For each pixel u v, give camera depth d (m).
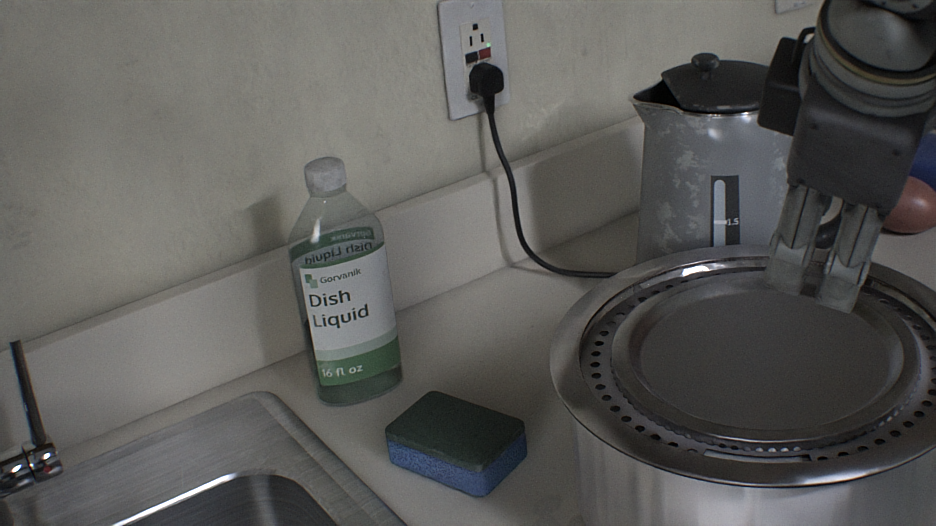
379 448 0.938
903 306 0.847
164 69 0.933
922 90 0.489
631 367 0.797
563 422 0.948
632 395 0.768
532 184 1.174
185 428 0.978
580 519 0.841
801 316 0.848
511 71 1.138
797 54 0.537
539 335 1.069
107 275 0.962
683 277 0.916
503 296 1.138
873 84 0.488
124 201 0.950
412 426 0.907
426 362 1.046
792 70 0.543
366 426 0.967
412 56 1.067
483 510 0.860
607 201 1.242
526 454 0.910
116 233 0.955
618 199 1.251
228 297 1.014
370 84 1.051
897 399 0.734
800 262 0.598
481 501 0.869
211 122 0.973
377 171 1.086
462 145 1.133
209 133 0.975
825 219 1.220
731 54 1.309
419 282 1.132
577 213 1.223
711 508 0.710
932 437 0.694
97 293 0.962
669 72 1.015
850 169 0.526
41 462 0.854
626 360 0.805
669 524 0.734
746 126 0.944
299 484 0.907
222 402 1.015
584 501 0.821
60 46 0.876
